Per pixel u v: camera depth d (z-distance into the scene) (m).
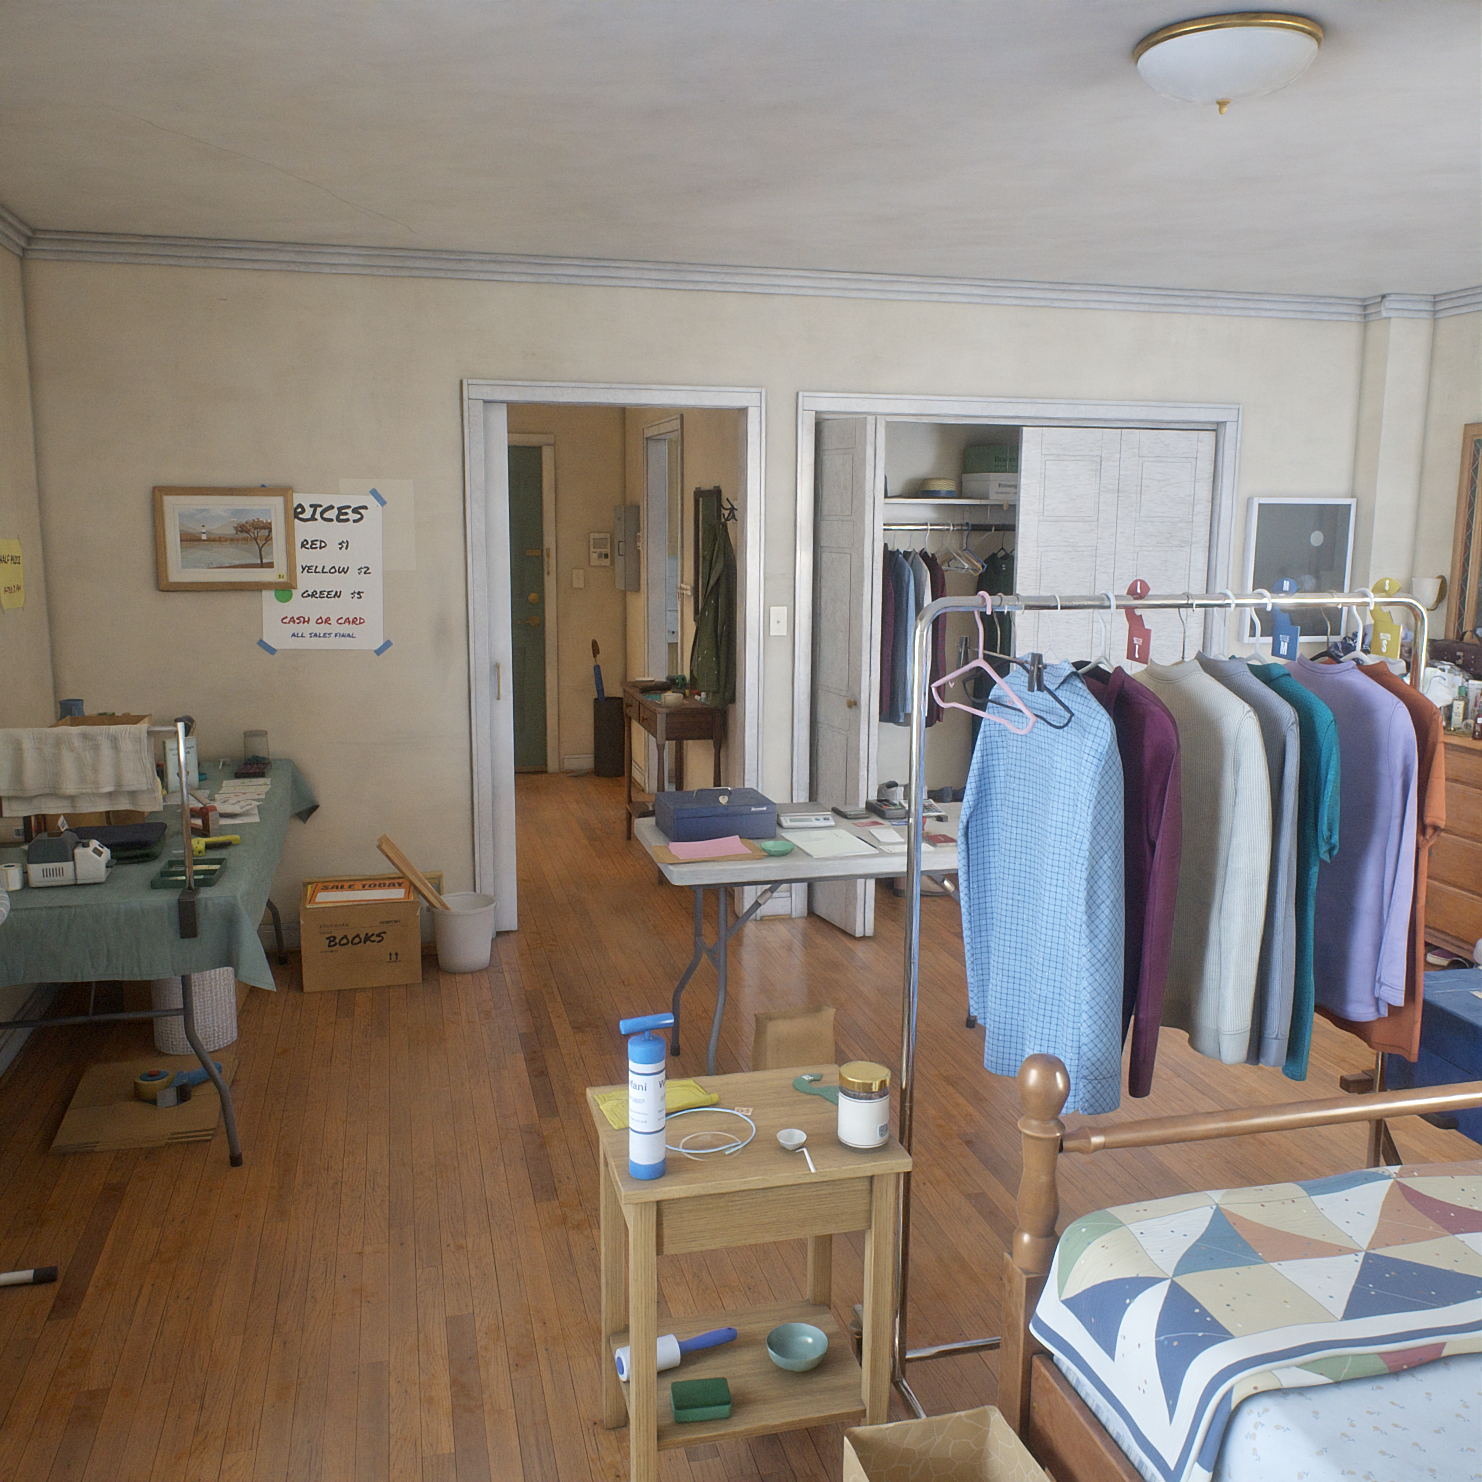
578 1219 3.215
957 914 5.657
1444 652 5.472
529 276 4.936
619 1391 2.478
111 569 4.762
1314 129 3.203
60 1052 4.169
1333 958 2.456
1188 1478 1.683
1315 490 5.889
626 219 4.264
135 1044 4.235
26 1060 4.108
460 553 5.046
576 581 8.441
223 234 4.548
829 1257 2.541
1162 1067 4.118
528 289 4.954
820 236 4.508
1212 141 3.314
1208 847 2.304
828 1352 2.409
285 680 4.966
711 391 5.165
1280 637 2.428
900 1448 2.066
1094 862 2.121
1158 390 5.631
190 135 3.328
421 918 5.090
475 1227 3.176
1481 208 4.021
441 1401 2.559
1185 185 3.764
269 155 3.513
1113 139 3.302
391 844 4.855
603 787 8.162
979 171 3.625
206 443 4.772
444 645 5.086
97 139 3.371
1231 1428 1.662
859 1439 2.049
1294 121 3.139
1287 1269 1.902
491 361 4.963
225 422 4.776
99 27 2.576
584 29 2.568
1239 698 2.225
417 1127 3.685
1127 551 5.762
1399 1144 3.628
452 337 4.916
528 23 2.538
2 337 4.285
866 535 5.051
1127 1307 1.862
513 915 5.362
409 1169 3.451
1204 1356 1.722
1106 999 2.157
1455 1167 2.166
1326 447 5.868
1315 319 5.756
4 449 4.264
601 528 8.431
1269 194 3.863
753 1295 2.911
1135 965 2.240
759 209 4.106
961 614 6.373
